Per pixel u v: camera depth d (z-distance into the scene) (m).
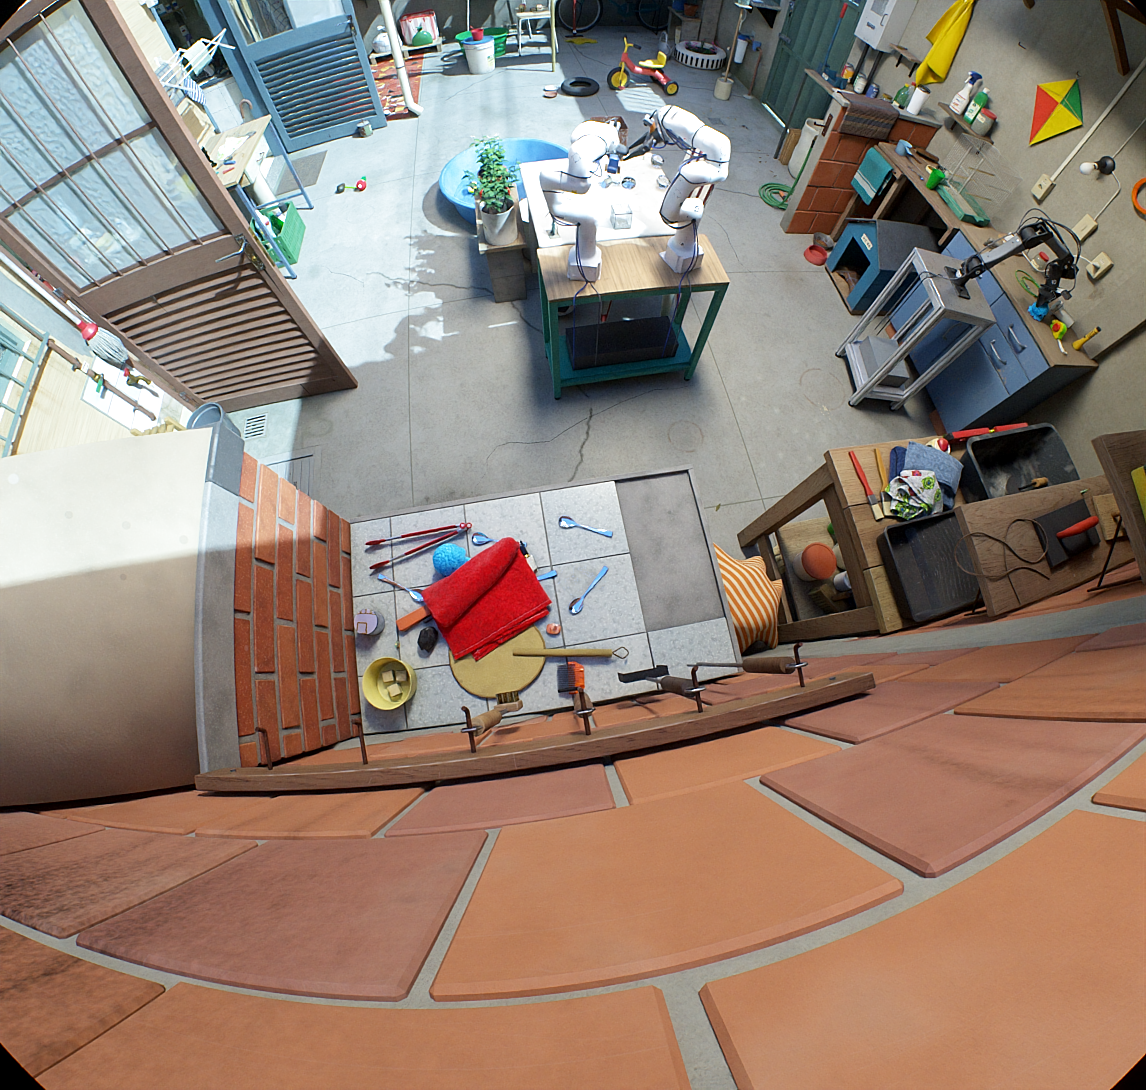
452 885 0.209
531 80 3.399
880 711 0.386
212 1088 0.056
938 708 0.335
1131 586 0.490
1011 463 1.237
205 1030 0.079
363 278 2.524
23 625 0.323
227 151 1.879
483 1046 0.089
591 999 0.108
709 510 2.080
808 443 2.195
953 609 1.033
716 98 3.340
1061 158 1.205
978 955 0.079
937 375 2.102
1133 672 0.210
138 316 1.437
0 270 0.857
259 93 2.483
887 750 0.279
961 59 1.422
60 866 0.176
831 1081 0.060
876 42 1.770
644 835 0.244
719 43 3.559
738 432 2.205
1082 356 1.418
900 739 0.293
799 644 0.496
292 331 1.792
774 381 2.304
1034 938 0.074
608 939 0.144
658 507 1.137
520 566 1.034
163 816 0.329
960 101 1.516
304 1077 0.070
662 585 1.078
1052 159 1.253
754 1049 0.078
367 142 3.067
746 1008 0.094
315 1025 0.093
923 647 0.670
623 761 0.447
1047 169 1.304
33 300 1.032
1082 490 0.813
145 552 0.482
